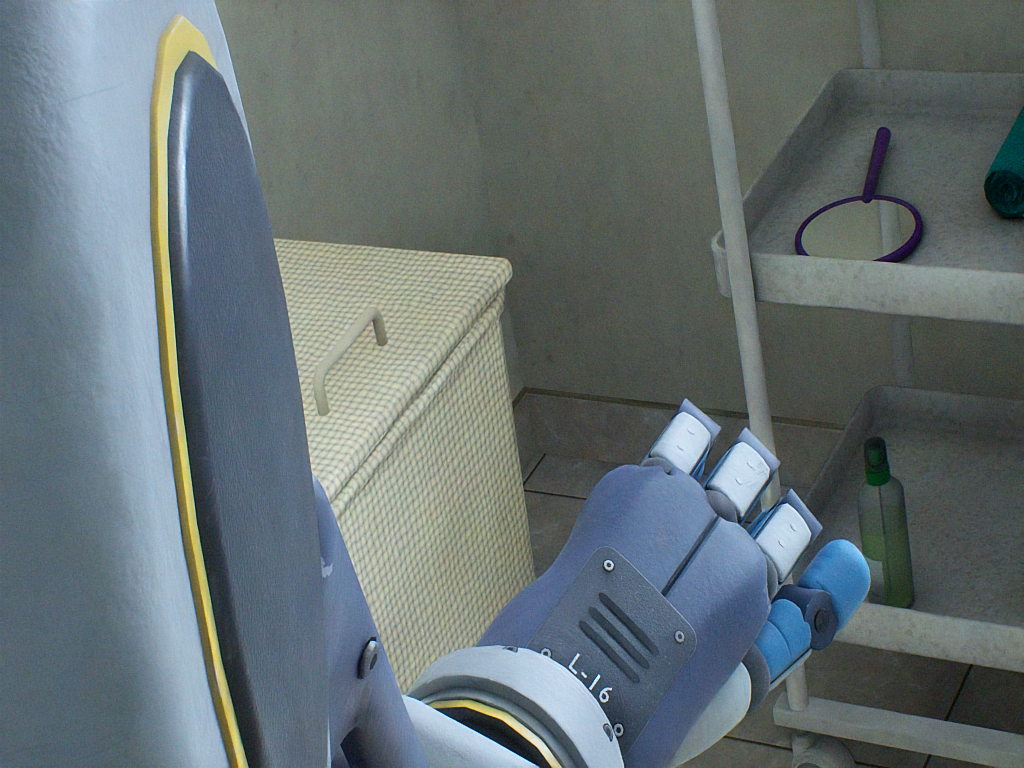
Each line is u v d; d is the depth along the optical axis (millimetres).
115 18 183
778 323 2777
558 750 563
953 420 2559
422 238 2783
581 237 2867
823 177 2346
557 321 2944
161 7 203
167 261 185
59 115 172
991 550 2382
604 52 2731
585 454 3008
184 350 184
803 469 2844
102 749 168
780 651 649
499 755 555
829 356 2762
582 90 2770
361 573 1986
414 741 398
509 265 2149
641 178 2783
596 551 617
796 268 2158
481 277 2130
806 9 2573
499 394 2169
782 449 2847
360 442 1957
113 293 171
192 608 181
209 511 184
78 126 173
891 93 2419
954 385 2693
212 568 184
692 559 624
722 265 2198
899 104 2420
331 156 2605
